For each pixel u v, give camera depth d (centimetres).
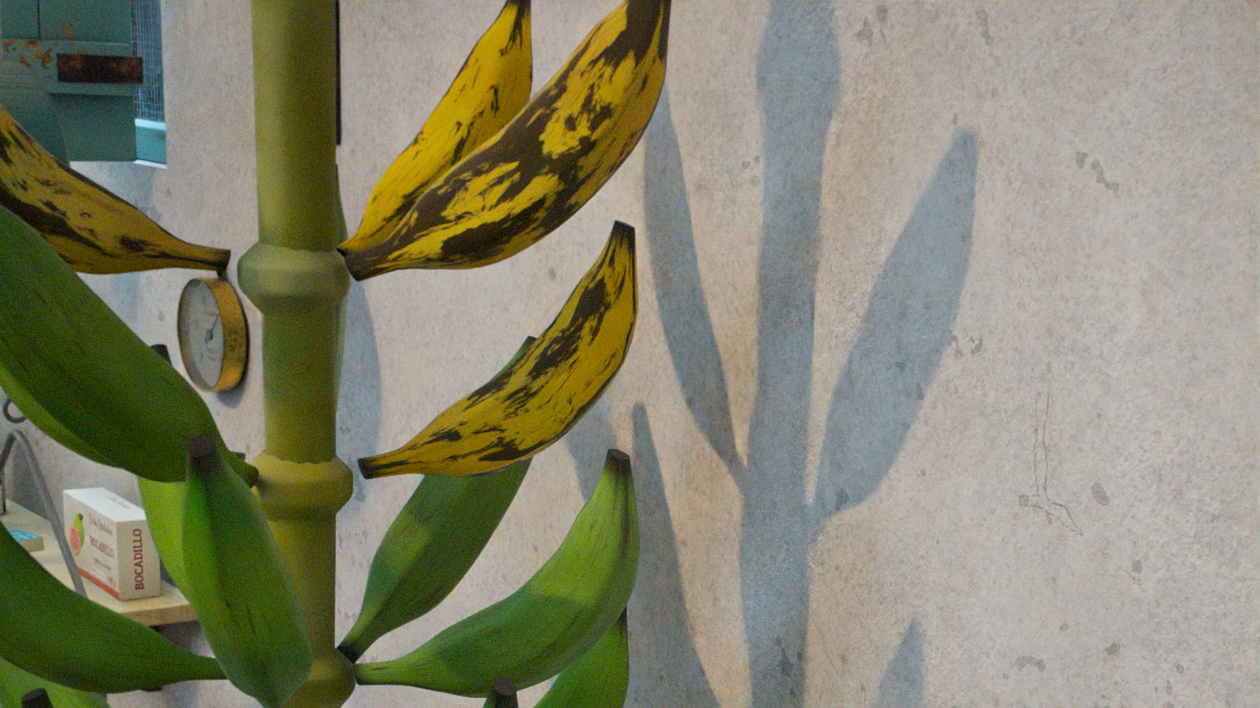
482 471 140.9
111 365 119.0
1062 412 127.6
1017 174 127.5
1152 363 121.6
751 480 151.8
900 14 133.2
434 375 183.7
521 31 146.3
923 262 134.9
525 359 141.3
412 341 185.8
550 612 134.1
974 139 129.8
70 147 213.5
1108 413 124.7
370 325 191.1
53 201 124.3
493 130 145.1
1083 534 127.7
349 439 197.3
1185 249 118.5
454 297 179.3
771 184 145.2
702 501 156.6
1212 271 117.3
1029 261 127.8
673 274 155.3
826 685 148.7
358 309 192.4
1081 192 123.8
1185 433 120.5
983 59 128.3
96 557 229.8
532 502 174.6
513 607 135.1
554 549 173.1
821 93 139.9
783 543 150.0
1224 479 118.8
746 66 145.4
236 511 113.4
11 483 268.1
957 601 137.1
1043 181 126.0
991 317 131.0
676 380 156.9
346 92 188.2
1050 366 127.8
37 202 123.9
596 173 126.1
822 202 141.5
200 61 209.5
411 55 178.8
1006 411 131.2
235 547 114.0
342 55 187.8
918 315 135.9
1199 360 118.9
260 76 128.2
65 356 116.6
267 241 130.9
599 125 123.8
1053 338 127.2
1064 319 126.3
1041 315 127.7
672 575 160.9
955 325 133.5
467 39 171.8
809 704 150.4
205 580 114.8
